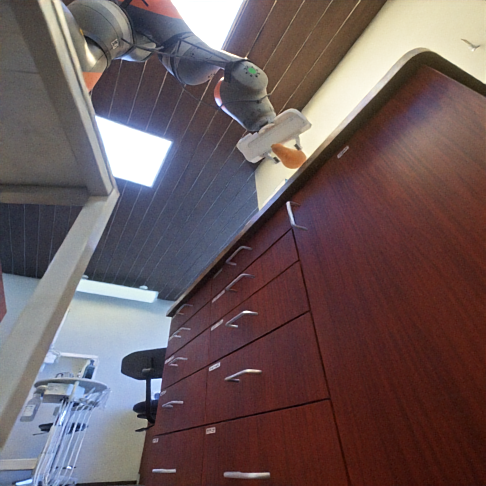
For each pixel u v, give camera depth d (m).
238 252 0.945
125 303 4.752
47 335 0.334
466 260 0.335
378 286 0.429
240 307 0.796
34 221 3.399
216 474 0.619
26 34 0.315
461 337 0.313
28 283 4.342
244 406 0.617
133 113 2.365
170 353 1.204
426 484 0.296
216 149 2.656
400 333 0.374
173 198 3.143
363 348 0.414
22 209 3.235
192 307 1.161
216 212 3.332
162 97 2.265
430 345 0.337
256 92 0.827
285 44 1.989
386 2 1.818
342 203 0.570
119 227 3.513
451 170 0.391
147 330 4.595
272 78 2.164
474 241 0.335
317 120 2.074
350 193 0.559
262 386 0.587
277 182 2.303
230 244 0.957
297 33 1.939
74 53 0.361
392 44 1.608
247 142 0.880
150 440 3.437
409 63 0.510
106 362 4.048
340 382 0.428
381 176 0.502
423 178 0.425
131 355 1.434
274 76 2.153
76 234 0.436
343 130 0.613
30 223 3.426
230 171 2.863
